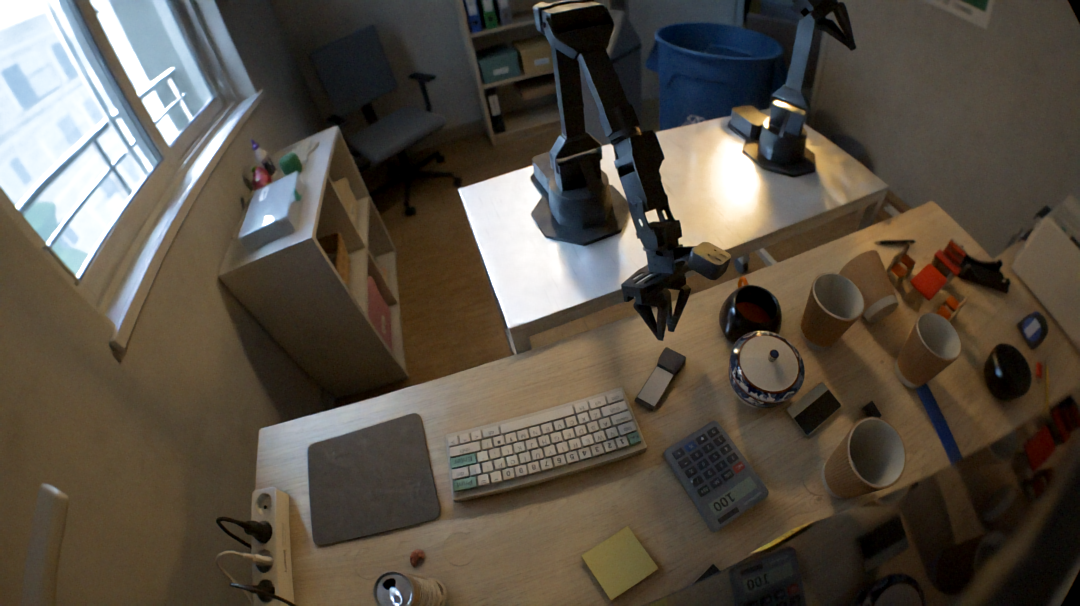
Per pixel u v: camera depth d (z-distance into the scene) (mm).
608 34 529
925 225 748
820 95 1976
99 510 420
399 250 2132
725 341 675
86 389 484
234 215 1201
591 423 604
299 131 1986
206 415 824
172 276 828
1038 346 463
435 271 1980
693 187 895
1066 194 679
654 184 552
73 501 374
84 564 340
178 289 843
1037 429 70
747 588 168
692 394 626
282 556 515
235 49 1333
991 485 70
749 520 480
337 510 582
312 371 1428
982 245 1186
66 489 369
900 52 1292
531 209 927
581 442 593
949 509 83
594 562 482
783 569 167
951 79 1075
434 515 563
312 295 1181
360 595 492
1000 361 436
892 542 97
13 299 353
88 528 381
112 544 415
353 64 2008
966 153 1143
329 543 547
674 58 1574
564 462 568
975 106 1005
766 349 551
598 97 543
